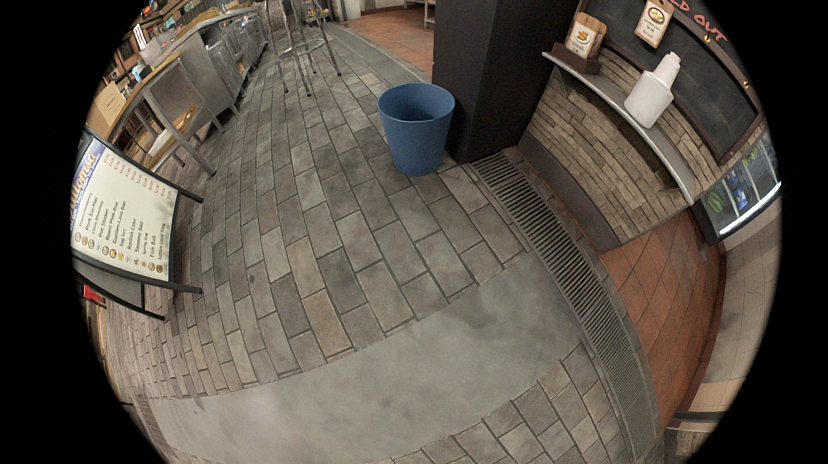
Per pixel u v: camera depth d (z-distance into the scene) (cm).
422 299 59.9
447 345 53.9
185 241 62.4
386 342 53.8
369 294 59.8
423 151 64.2
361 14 234.8
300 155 83.5
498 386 48.0
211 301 52.9
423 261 65.0
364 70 119.7
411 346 53.6
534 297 59.9
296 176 78.2
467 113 58.7
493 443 38.7
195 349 41.7
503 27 32.4
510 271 63.6
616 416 35.3
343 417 42.1
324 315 56.3
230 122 102.5
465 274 63.4
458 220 71.1
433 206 73.1
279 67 91.8
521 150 84.4
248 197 73.7
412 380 49.1
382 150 84.2
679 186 21.3
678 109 20.2
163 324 40.8
